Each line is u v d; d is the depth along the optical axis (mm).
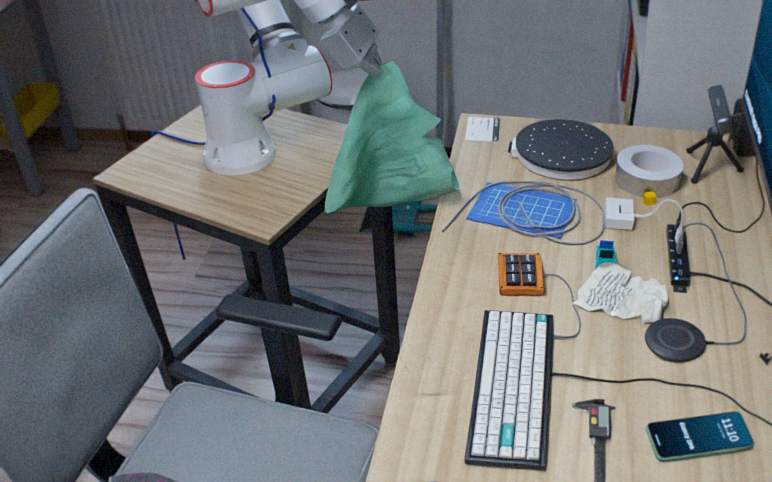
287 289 1726
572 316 1439
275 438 1591
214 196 1719
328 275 2644
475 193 1707
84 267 1380
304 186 1733
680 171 1674
